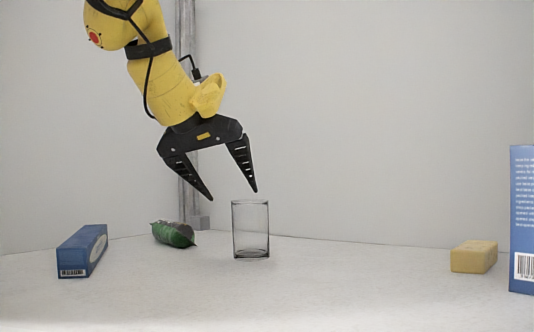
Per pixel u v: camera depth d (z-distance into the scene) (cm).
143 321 54.6
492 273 70.2
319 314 56.1
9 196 96.1
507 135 83.7
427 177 93.7
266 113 117.9
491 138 85.6
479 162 87.2
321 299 62.3
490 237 86.2
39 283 71.7
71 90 107.7
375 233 101.2
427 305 57.1
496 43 84.0
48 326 51.8
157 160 127.4
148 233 124.7
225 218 127.6
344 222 105.7
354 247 98.1
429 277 70.7
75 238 85.0
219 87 71.8
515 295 58.1
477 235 87.8
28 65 99.2
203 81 79.9
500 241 85.1
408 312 55.0
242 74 122.2
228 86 125.3
